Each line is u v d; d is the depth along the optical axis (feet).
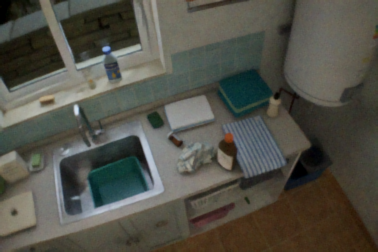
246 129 5.182
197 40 4.888
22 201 4.426
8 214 4.264
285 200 7.350
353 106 5.871
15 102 4.790
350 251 6.238
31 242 4.053
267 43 5.534
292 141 5.015
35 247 4.379
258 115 5.433
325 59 4.213
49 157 5.099
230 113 5.503
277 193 6.953
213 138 5.167
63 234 4.154
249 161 4.763
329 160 6.997
